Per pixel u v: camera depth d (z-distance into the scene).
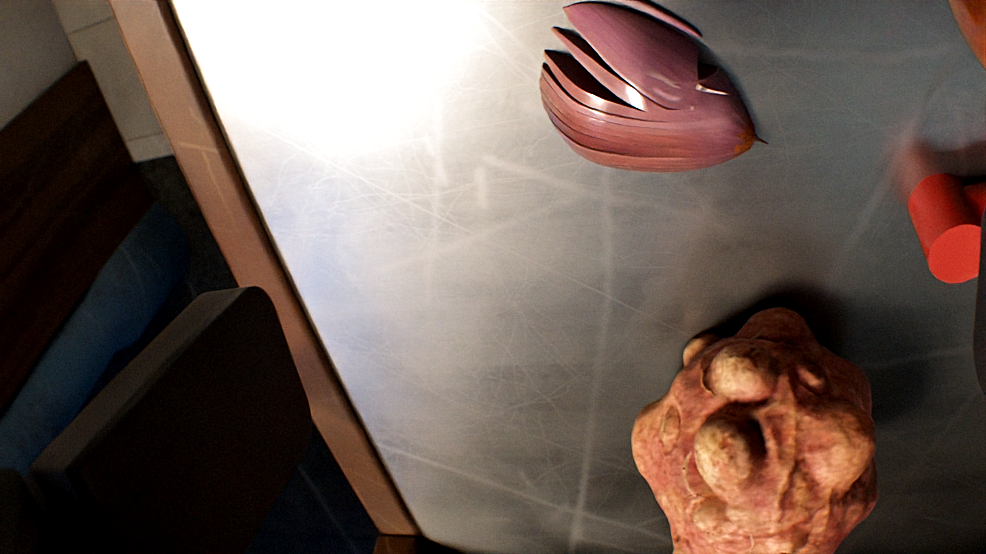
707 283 0.208
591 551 0.311
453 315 0.234
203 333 0.073
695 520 0.179
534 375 0.245
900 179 0.174
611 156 0.170
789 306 0.208
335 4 0.173
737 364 0.180
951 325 0.200
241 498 0.076
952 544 0.273
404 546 0.324
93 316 1.272
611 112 0.162
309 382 0.269
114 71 1.267
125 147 1.374
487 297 0.226
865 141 0.170
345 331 0.248
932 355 0.209
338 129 0.197
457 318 0.234
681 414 0.191
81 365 1.223
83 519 0.054
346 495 2.056
